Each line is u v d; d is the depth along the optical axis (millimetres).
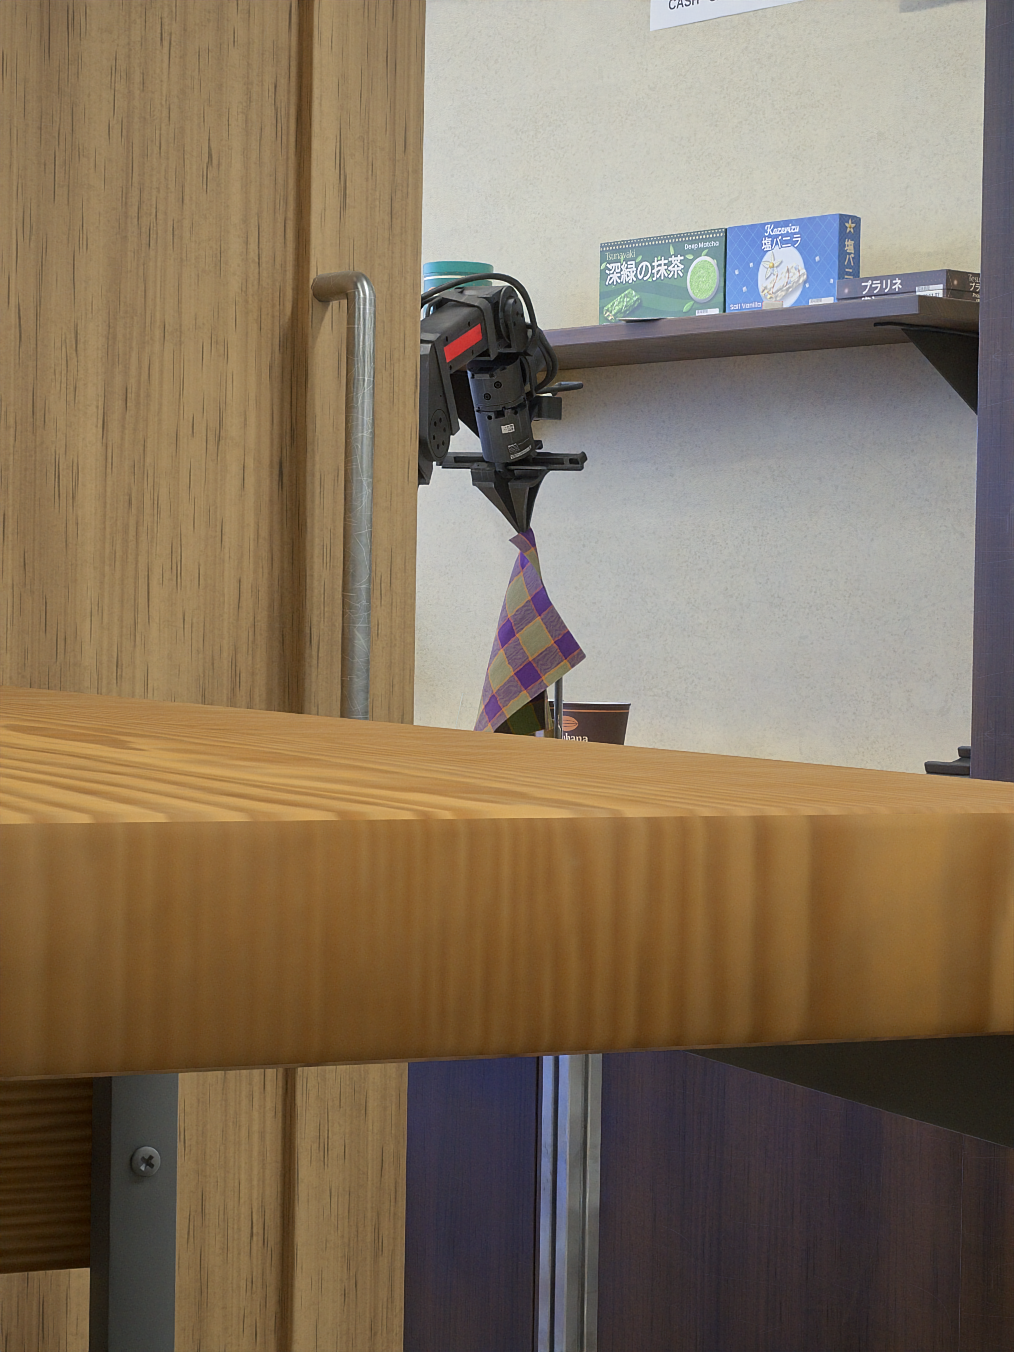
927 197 3402
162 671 1838
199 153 1846
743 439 3623
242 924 407
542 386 3250
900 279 3239
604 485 3810
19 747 609
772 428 3586
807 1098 2782
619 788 491
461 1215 3160
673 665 3714
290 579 1899
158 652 1836
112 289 1808
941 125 3386
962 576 3362
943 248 3384
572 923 427
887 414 3447
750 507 3614
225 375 1863
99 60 1798
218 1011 406
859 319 3183
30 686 1778
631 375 3773
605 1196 2991
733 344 3477
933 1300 2665
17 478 1768
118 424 1813
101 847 399
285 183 1889
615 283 3636
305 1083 1901
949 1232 2652
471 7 4011
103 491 1807
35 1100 985
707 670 3669
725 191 3647
